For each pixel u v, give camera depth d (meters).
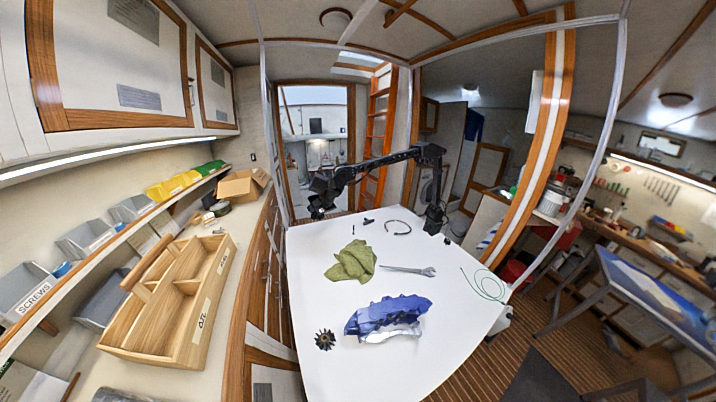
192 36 0.245
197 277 0.305
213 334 0.188
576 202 0.154
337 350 0.309
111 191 0.175
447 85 1.235
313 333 0.355
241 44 0.533
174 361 0.080
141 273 0.135
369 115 1.494
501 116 1.367
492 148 1.538
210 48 0.387
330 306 0.446
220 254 0.338
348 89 1.596
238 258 0.415
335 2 0.356
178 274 0.243
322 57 0.917
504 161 1.403
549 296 0.542
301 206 2.644
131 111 0.132
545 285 0.689
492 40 0.235
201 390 0.085
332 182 0.499
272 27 0.472
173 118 0.289
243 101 0.865
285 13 0.389
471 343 0.254
